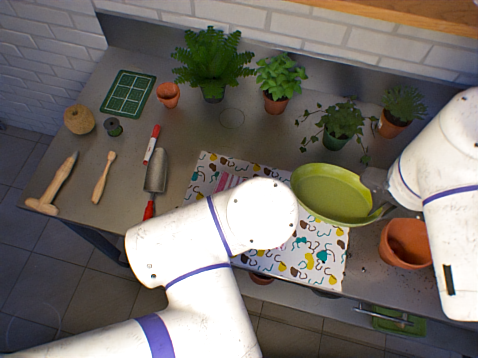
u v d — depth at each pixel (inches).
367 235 36.21
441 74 38.36
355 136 41.59
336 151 40.61
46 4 44.55
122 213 36.66
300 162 39.85
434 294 33.71
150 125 41.60
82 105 39.48
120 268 68.21
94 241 51.19
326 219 26.25
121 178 38.45
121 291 66.31
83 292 66.04
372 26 35.49
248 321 18.19
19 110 73.81
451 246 14.78
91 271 67.81
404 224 33.47
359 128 36.14
